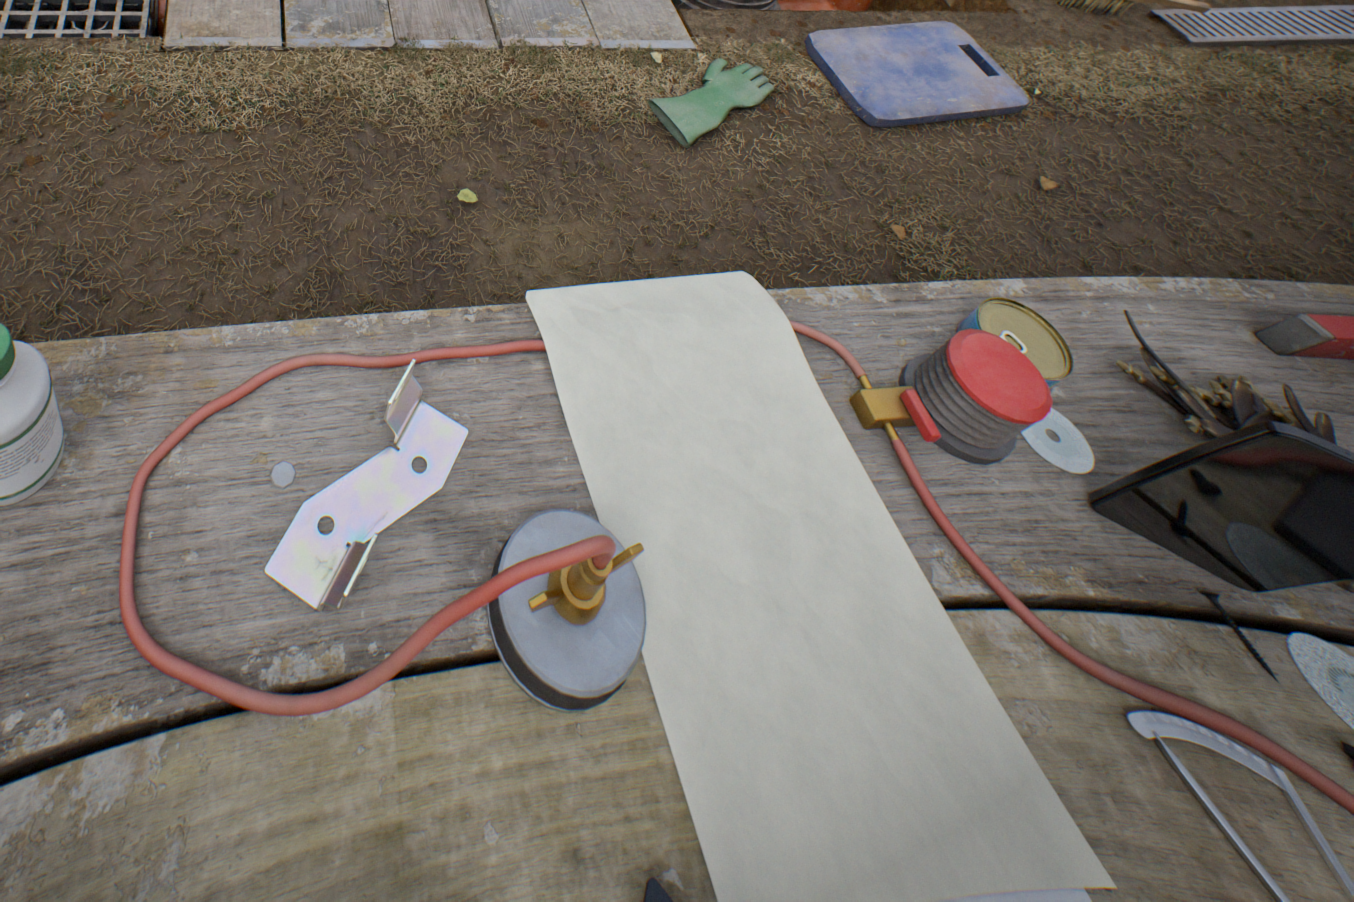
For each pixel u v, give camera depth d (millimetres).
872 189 1783
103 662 537
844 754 569
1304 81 2271
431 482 628
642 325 736
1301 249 1874
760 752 560
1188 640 662
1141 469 670
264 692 525
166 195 1520
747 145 1824
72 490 594
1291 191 1992
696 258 1600
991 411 677
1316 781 627
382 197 1583
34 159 1527
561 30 1988
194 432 630
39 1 2086
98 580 562
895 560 647
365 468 628
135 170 1547
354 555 570
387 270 1480
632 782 540
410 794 519
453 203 1599
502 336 717
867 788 562
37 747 513
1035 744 599
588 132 1779
